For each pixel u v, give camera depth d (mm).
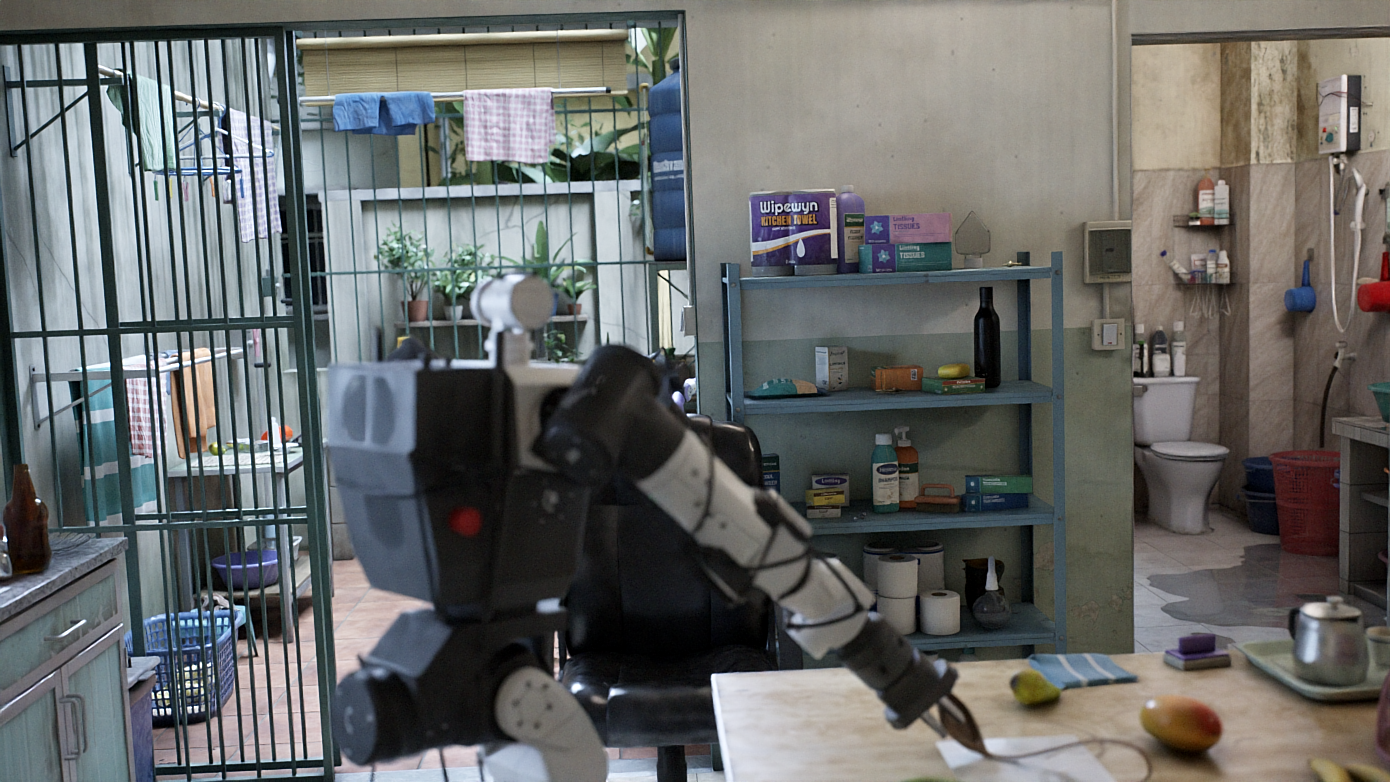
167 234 5564
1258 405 7076
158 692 4777
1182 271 7311
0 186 3809
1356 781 1850
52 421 3869
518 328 1812
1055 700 2237
